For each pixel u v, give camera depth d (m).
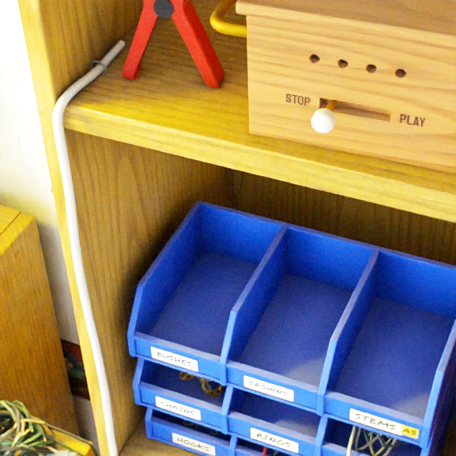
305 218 1.095
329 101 0.649
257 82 0.655
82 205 0.789
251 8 0.608
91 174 0.790
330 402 0.837
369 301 0.925
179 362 0.886
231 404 0.908
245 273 0.977
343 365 0.883
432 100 0.617
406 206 0.650
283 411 0.930
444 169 0.646
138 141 0.710
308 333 0.915
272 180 1.080
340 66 0.627
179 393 0.920
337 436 0.907
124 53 0.766
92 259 0.828
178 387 0.955
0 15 1.147
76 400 1.589
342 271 0.945
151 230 0.926
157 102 0.715
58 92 0.713
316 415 0.926
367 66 0.622
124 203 0.859
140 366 0.924
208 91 0.724
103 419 0.948
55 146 0.741
